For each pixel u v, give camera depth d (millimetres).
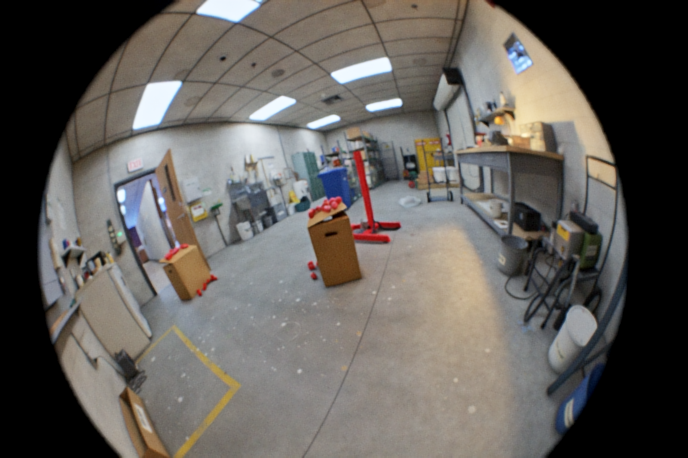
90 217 895
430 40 1186
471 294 932
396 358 747
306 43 1399
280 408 608
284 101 3383
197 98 1757
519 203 1126
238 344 1031
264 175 4656
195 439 365
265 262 2238
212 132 3013
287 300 1400
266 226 4258
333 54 1812
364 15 829
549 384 202
